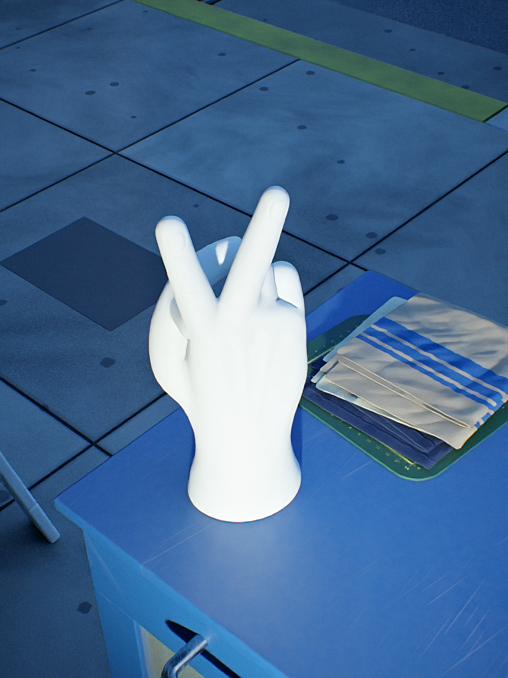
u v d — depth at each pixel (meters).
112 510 0.771
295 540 0.744
